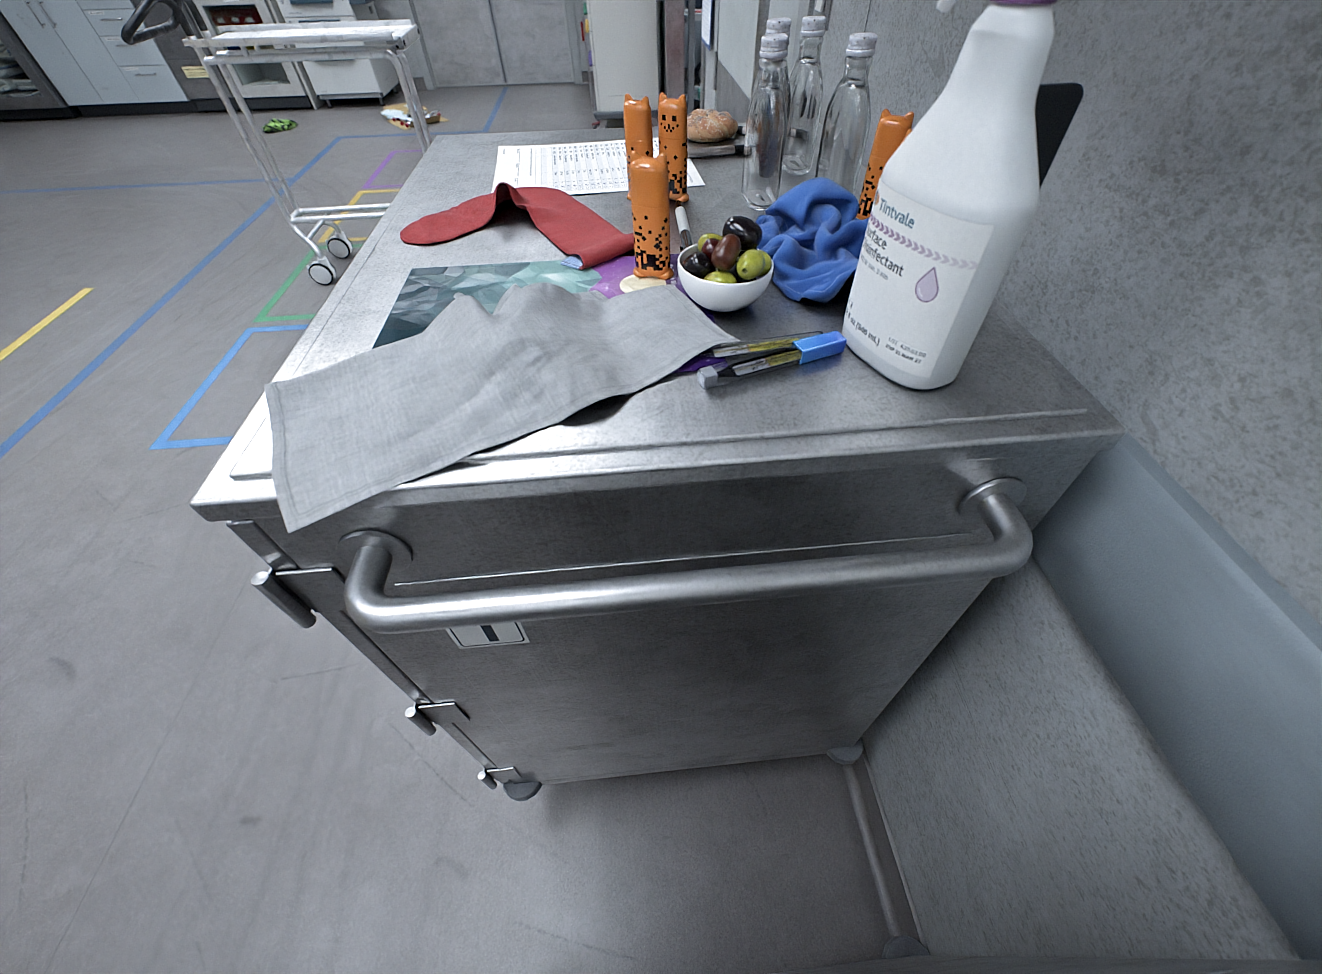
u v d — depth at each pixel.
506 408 0.380
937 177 0.314
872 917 0.972
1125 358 0.434
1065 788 0.537
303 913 0.986
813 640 0.590
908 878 0.916
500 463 0.357
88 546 1.560
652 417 0.380
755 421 0.376
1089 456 0.396
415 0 4.868
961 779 0.726
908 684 0.858
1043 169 0.389
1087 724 0.503
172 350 2.245
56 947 0.958
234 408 1.980
